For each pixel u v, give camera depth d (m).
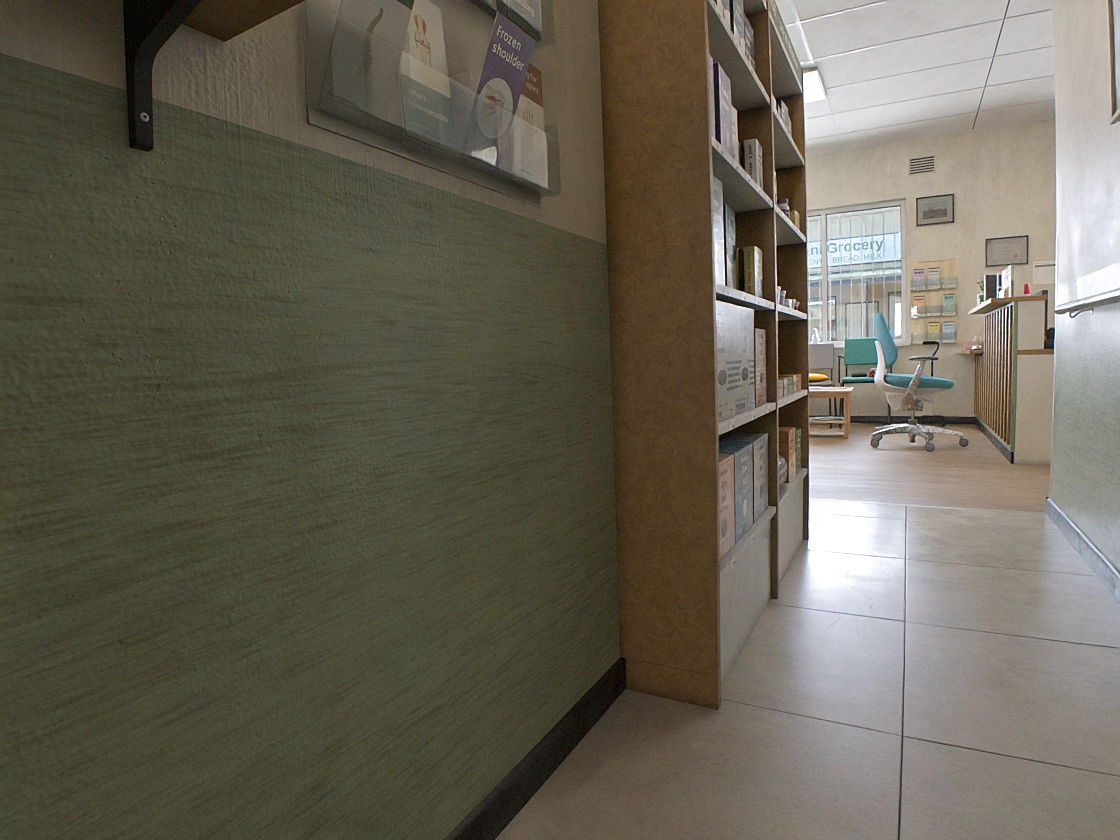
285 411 0.661
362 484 0.758
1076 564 2.078
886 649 1.569
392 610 0.804
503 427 1.021
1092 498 2.087
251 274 0.623
